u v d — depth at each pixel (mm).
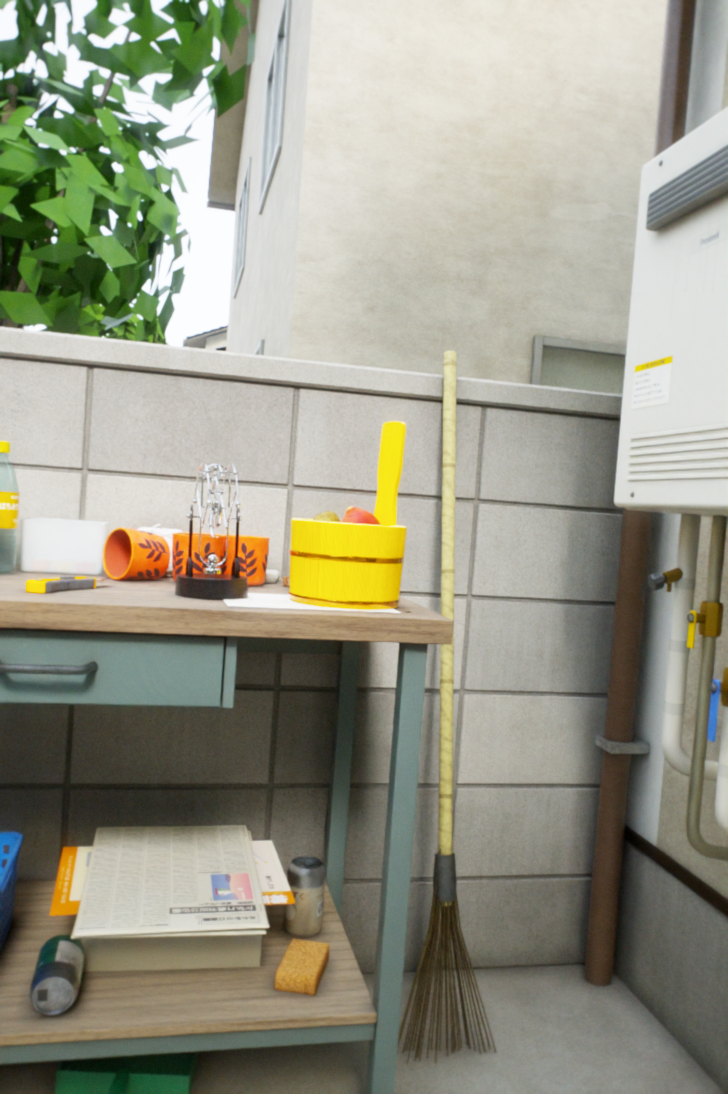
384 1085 1309
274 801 1786
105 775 1709
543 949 1937
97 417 1667
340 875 1748
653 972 1785
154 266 3043
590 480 1894
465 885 1887
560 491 1880
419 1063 1569
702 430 1319
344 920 1833
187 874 1455
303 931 1498
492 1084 1526
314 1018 1279
